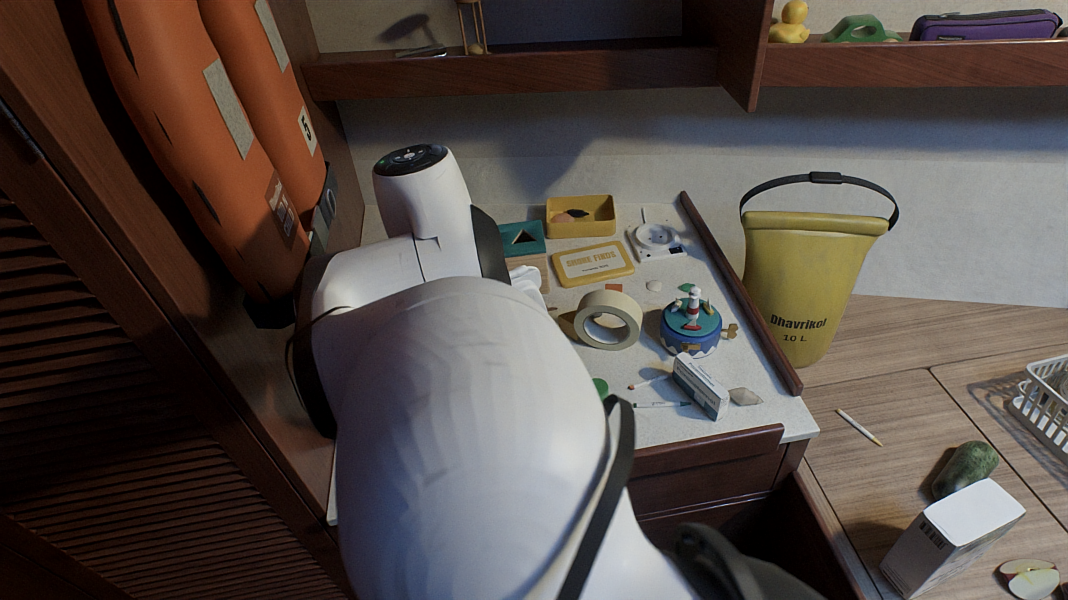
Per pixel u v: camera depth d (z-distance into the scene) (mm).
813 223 1031
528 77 1053
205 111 508
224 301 652
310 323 349
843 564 864
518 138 1311
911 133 1166
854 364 1180
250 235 583
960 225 1229
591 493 169
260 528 858
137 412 662
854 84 980
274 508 822
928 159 1185
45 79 439
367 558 162
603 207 1331
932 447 1035
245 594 993
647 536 1069
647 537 1072
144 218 530
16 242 494
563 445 169
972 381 1128
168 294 550
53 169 456
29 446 669
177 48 480
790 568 1080
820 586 970
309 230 808
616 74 1032
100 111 495
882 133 1177
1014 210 1196
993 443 1032
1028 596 846
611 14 1139
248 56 664
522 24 1167
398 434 169
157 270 536
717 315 996
